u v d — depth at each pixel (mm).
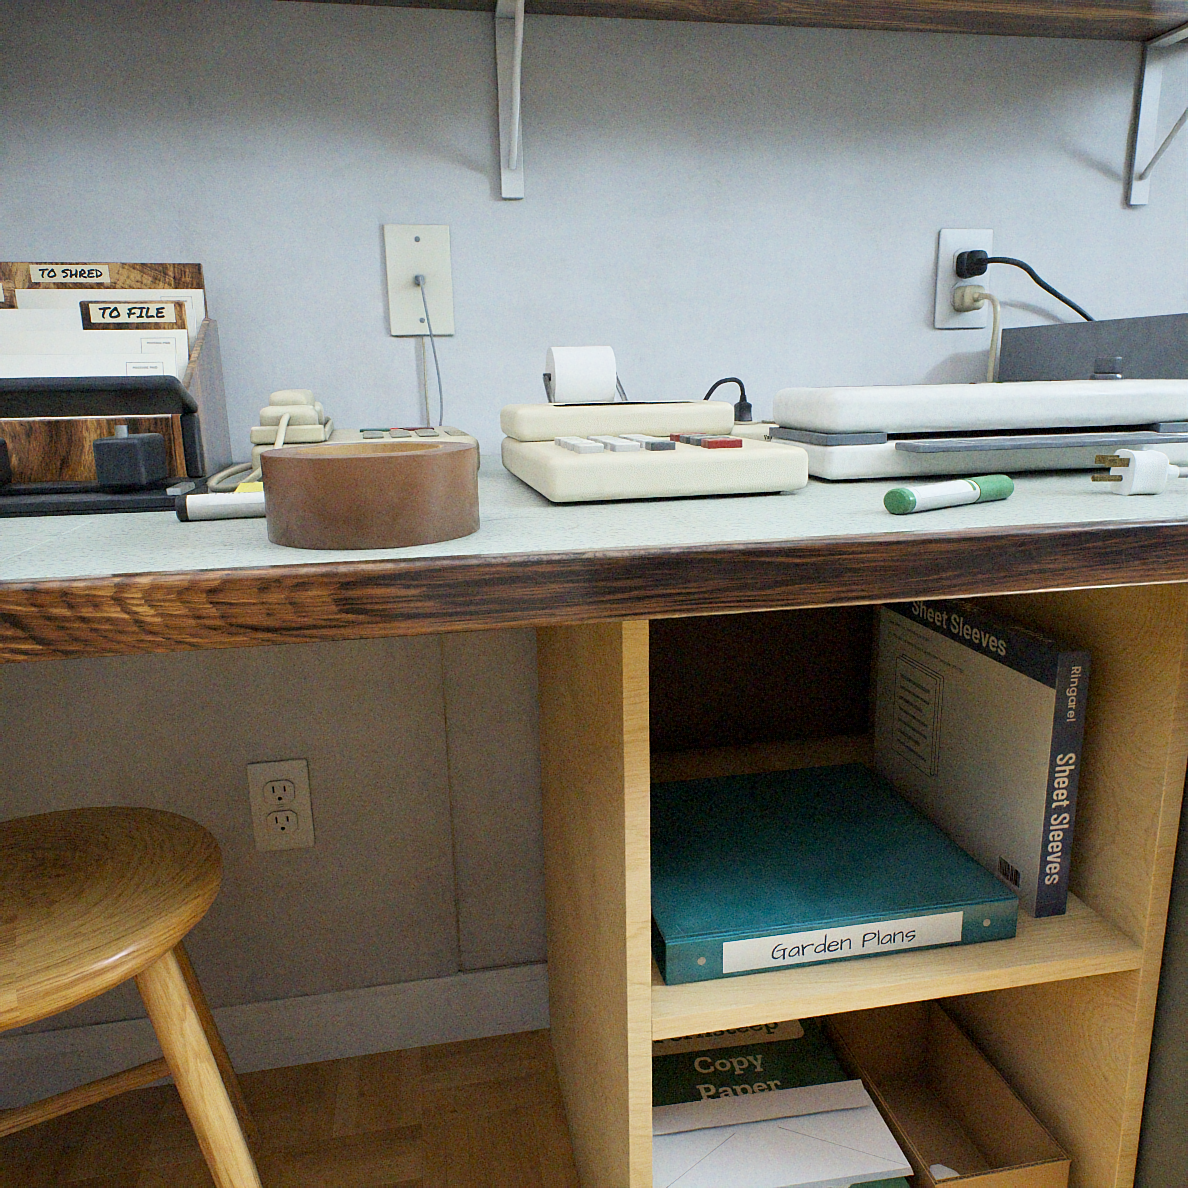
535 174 1019
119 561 469
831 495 660
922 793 960
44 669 1037
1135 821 749
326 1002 1180
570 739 871
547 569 466
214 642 443
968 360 1161
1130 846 756
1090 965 742
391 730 1127
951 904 747
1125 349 932
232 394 1011
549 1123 1085
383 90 974
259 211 977
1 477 674
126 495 649
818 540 492
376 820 1148
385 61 969
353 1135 1074
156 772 1085
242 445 1024
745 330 1100
